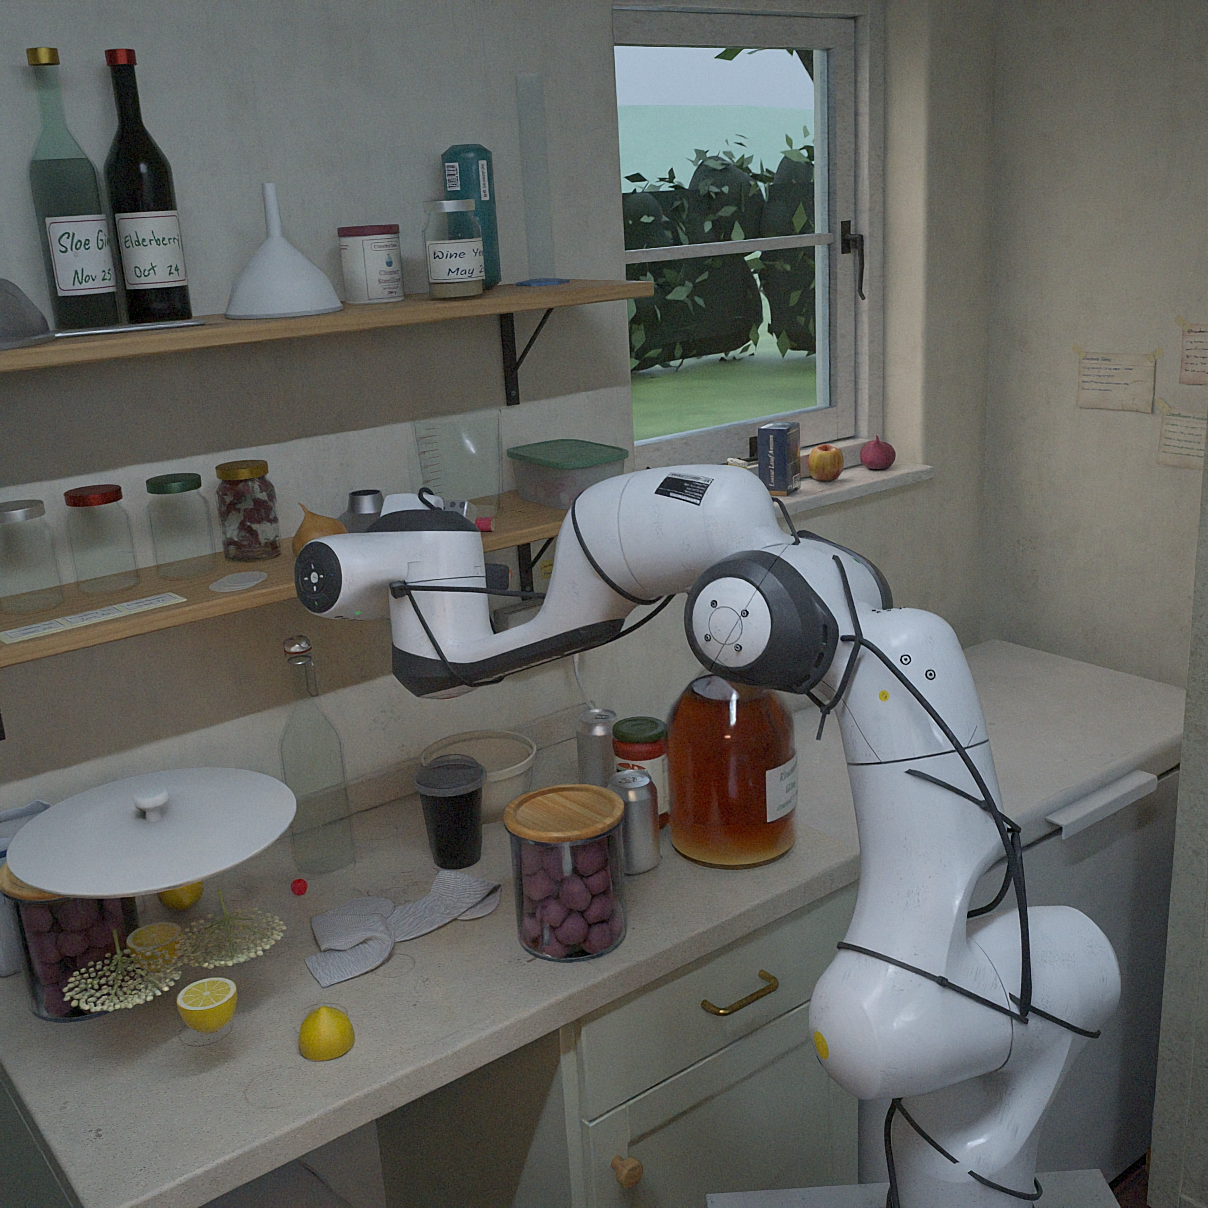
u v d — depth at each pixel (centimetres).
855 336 259.0
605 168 199.9
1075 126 238.7
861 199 250.4
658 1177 165.8
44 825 135.4
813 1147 184.4
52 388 158.4
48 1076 138.5
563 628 118.8
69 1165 125.3
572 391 204.6
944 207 247.6
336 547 127.5
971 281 256.4
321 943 157.5
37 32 149.9
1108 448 247.6
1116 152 233.6
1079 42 234.6
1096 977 101.3
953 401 260.4
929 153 242.4
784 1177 181.7
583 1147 157.9
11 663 140.2
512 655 122.6
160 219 153.7
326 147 173.0
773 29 231.0
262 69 165.9
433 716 200.8
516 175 190.9
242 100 165.2
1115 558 251.6
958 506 267.9
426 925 162.2
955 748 96.4
